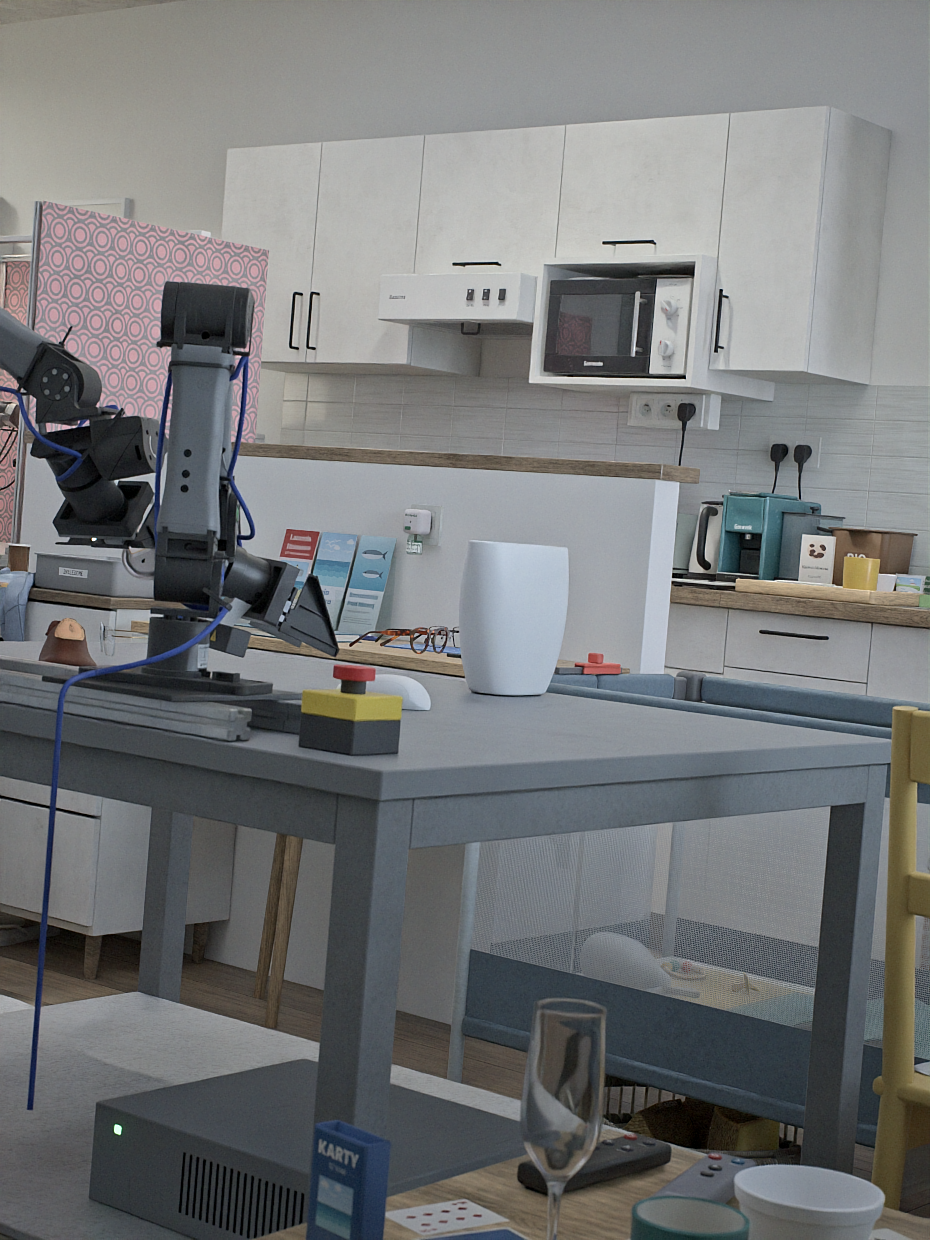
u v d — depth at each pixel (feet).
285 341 21.191
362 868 6.272
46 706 7.155
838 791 8.383
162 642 7.051
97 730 6.940
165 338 7.203
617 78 20.049
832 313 17.741
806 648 16.463
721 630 16.951
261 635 13.707
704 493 19.314
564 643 13.790
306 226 21.043
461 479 14.361
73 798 14.730
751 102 19.119
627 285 18.367
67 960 15.377
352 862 6.296
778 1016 10.630
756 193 17.796
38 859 14.947
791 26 18.877
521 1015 11.628
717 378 18.179
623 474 13.517
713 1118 11.059
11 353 7.951
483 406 20.953
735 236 17.916
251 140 23.084
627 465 13.500
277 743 6.698
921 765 7.339
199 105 23.605
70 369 7.870
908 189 18.122
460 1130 7.774
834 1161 8.625
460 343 20.756
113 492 8.089
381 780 6.194
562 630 9.564
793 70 18.854
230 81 23.305
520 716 8.391
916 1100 7.476
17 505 17.588
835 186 17.603
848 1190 5.607
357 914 6.280
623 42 20.015
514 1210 5.849
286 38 22.783
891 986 7.498
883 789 8.673
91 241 17.896
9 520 21.695
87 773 7.014
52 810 6.777
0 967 14.985
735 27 19.243
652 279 18.204
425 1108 8.029
